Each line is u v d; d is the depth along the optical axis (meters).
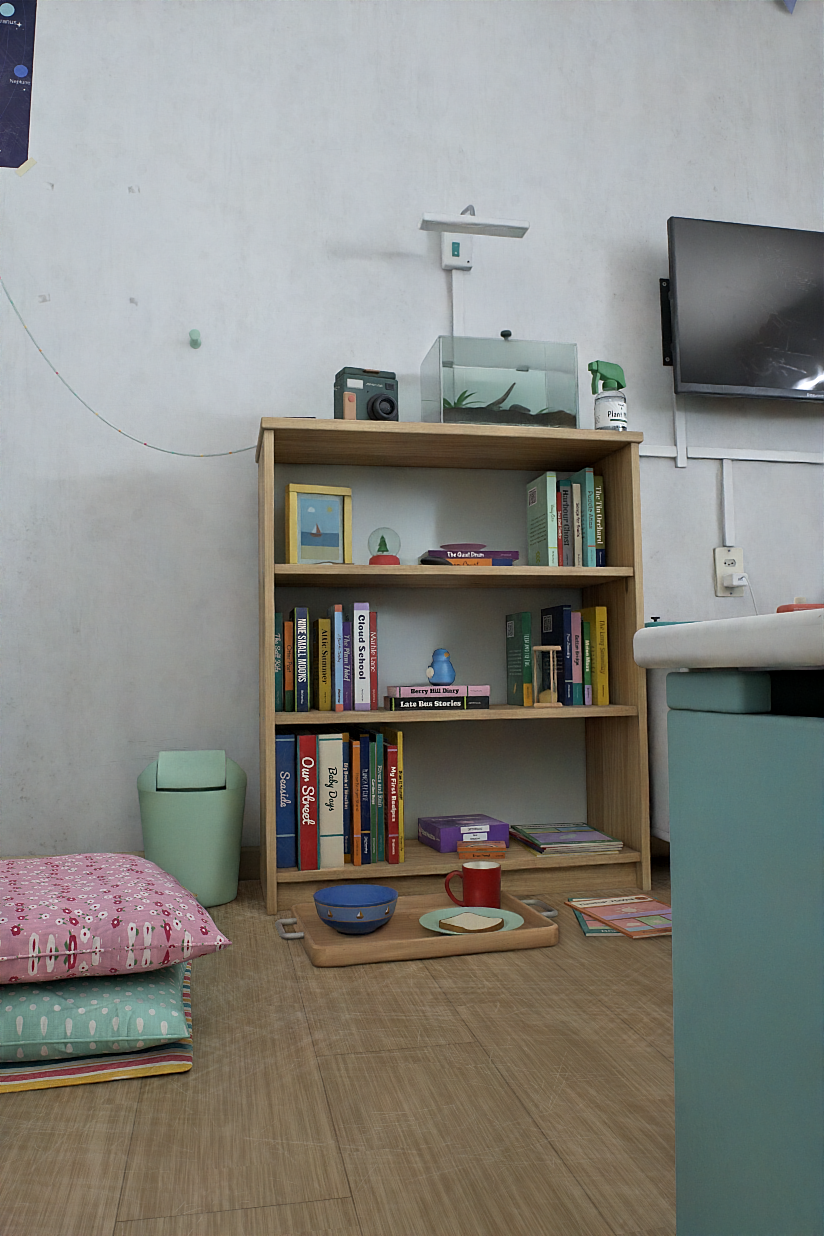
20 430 1.986
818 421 2.362
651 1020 1.168
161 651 2.015
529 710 1.839
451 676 1.916
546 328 2.233
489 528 2.141
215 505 2.056
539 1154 0.844
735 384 2.186
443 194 2.204
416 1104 0.950
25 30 2.036
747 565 2.298
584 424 2.237
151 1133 0.891
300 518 1.924
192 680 2.024
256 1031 1.152
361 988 1.309
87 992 1.060
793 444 2.344
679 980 0.445
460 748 2.097
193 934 1.077
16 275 2.003
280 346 2.106
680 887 0.445
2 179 2.009
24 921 1.020
